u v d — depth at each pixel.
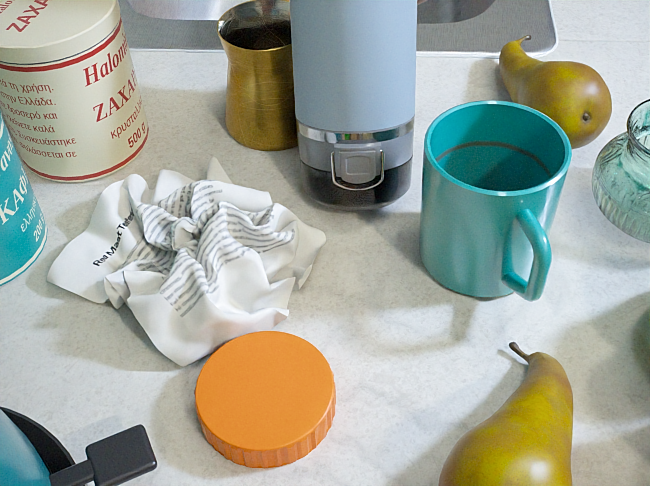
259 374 0.433
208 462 0.421
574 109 0.533
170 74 0.657
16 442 0.346
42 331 0.482
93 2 0.517
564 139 0.447
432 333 0.473
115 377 0.458
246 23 0.577
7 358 0.469
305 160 0.527
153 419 0.439
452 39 0.676
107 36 0.514
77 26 0.498
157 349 0.471
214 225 0.462
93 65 0.513
